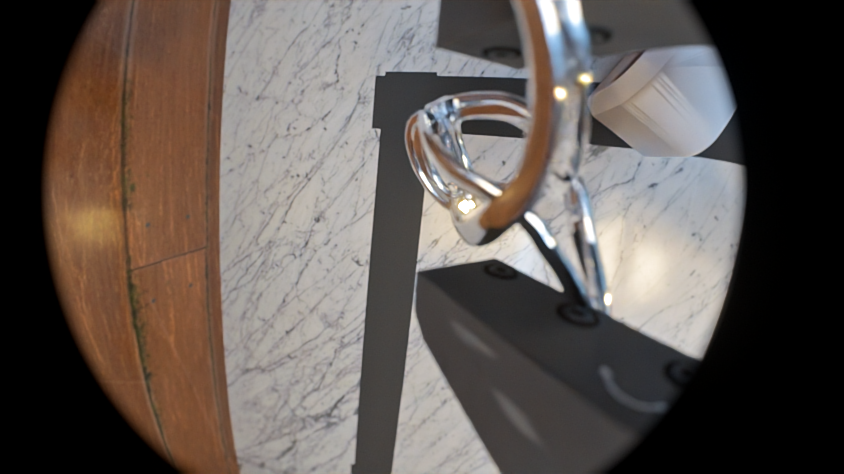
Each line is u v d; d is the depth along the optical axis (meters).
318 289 0.236
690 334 0.156
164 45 0.192
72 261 0.151
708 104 0.093
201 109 0.230
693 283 0.154
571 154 0.050
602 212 0.168
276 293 0.251
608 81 0.148
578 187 0.057
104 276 0.172
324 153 0.222
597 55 0.055
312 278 0.237
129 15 0.163
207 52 0.226
